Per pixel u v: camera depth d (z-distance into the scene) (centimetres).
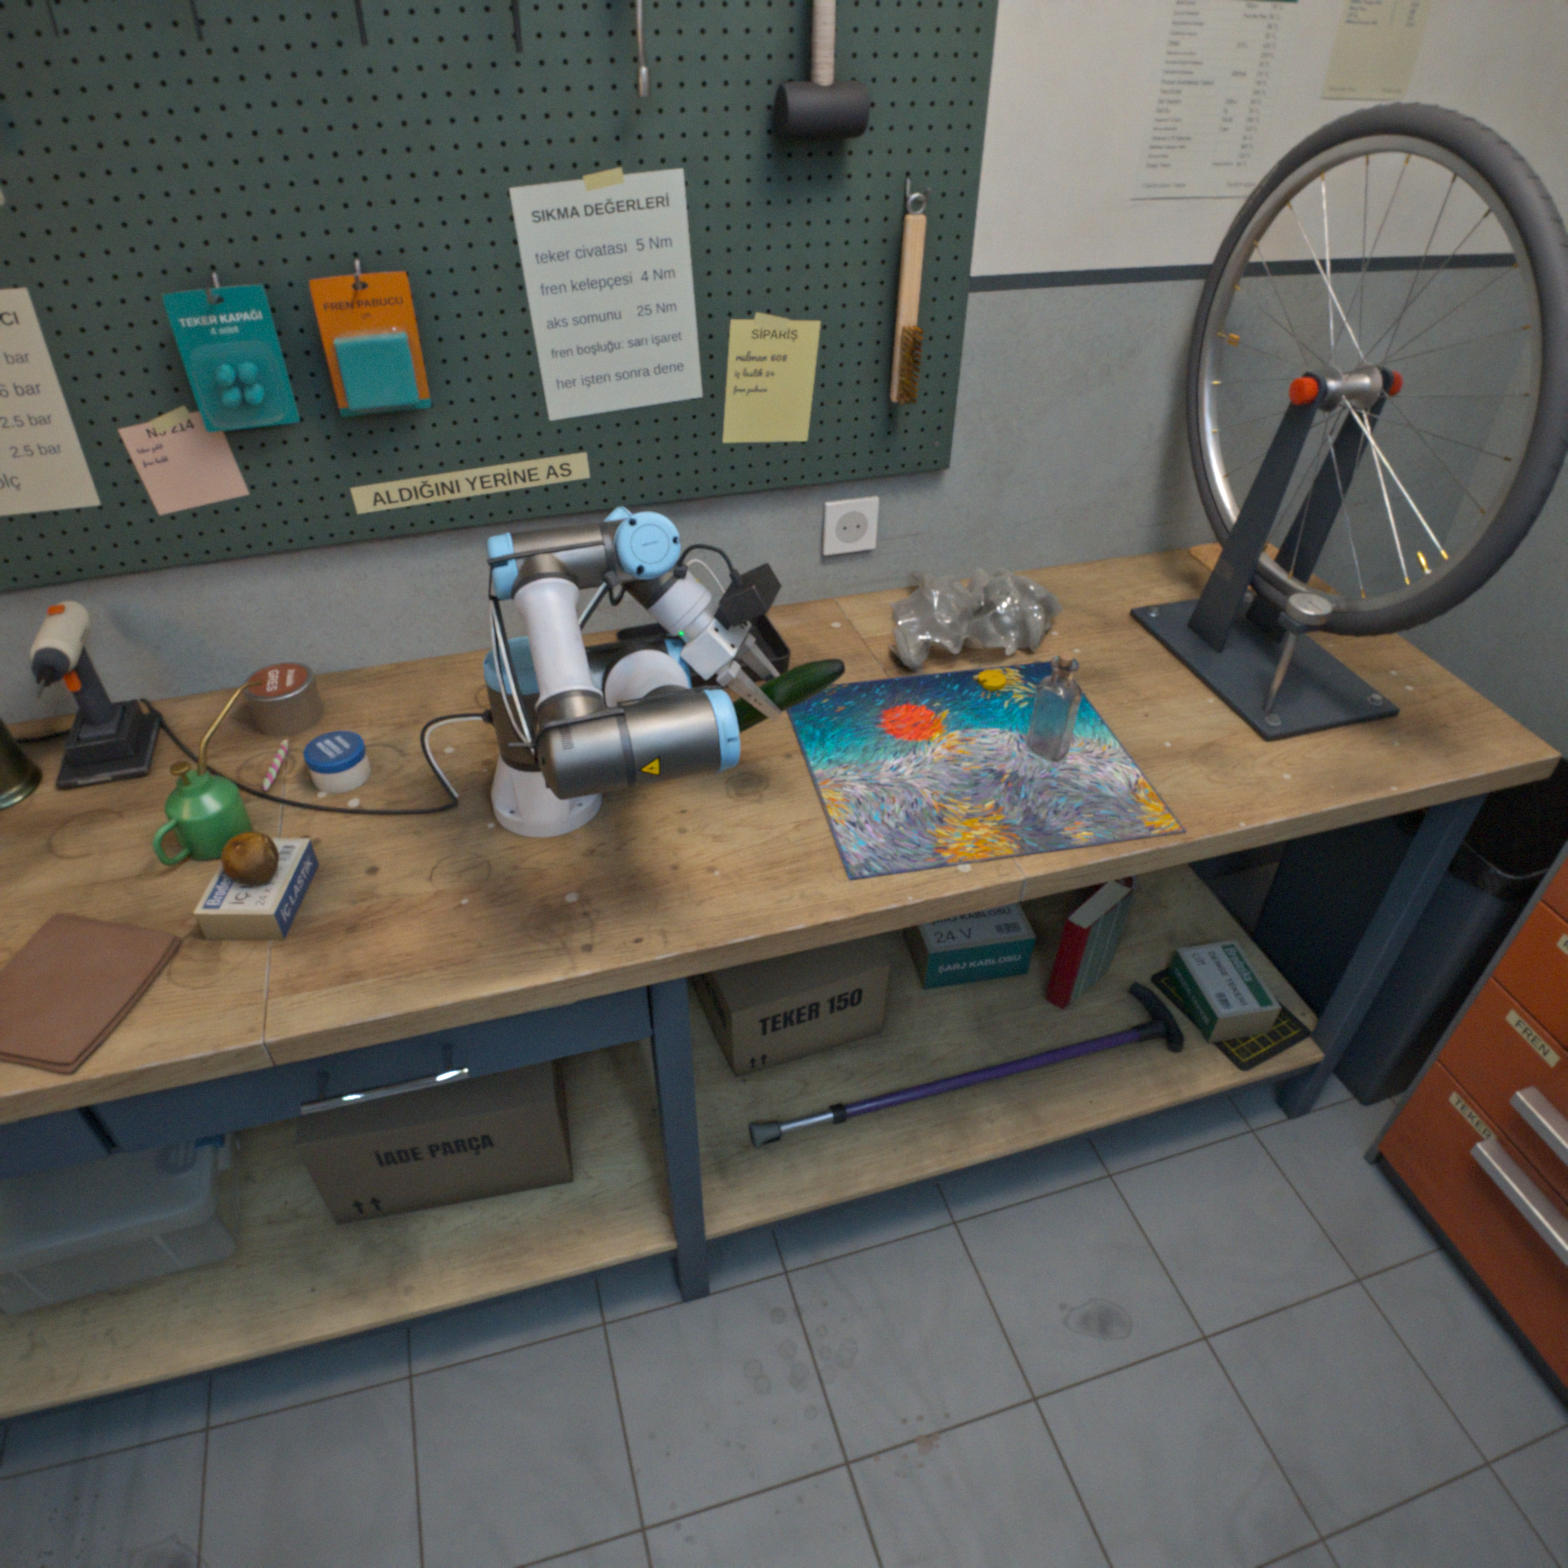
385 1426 152.3
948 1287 169.7
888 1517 144.0
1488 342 172.0
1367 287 158.9
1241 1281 170.1
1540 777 137.5
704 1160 165.5
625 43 111.0
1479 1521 141.9
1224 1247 174.7
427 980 105.5
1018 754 134.5
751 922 112.1
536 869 118.0
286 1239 154.2
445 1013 104.2
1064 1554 140.3
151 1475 145.9
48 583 127.5
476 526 142.1
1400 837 172.6
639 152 118.0
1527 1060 147.6
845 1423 153.7
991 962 191.1
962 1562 139.7
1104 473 166.3
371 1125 144.9
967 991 192.1
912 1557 140.2
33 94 98.5
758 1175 163.6
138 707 135.2
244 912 107.0
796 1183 162.6
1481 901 160.2
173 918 111.6
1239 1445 150.8
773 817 125.1
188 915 112.0
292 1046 100.9
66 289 109.5
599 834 122.6
